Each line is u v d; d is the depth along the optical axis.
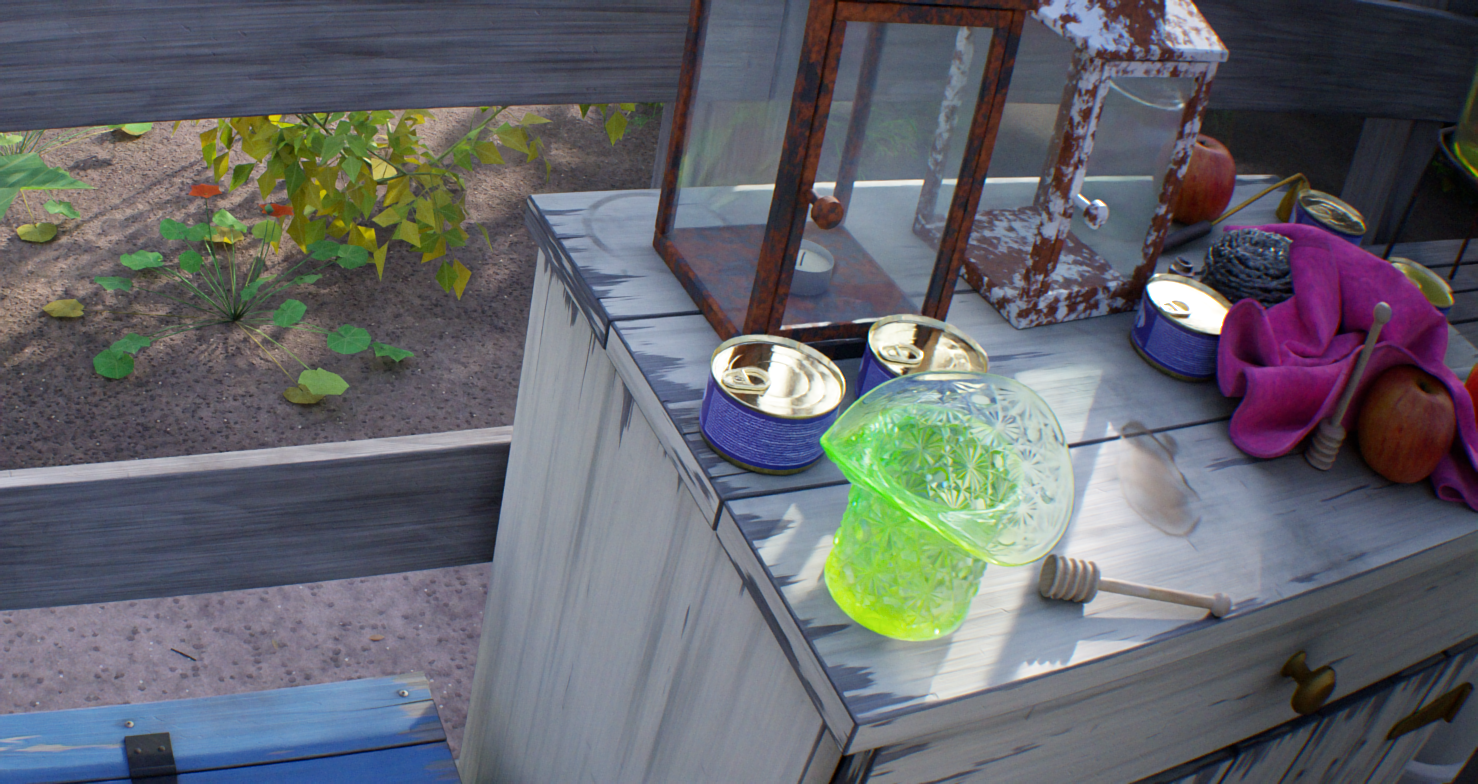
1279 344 0.746
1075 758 0.640
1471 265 1.117
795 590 0.602
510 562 1.021
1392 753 0.828
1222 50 0.715
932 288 0.740
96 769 1.014
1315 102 1.058
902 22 0.641
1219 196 0.892
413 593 1.846
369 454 1.039
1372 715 0.762
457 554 1.111
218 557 1.060
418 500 1.070
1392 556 0.619
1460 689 0.806
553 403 0.910
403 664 1.739
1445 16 1.041
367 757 1.041
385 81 0.872
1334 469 0.686
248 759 1.033
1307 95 1.050
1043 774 0.639
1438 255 1.126
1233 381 0.707
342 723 1.068
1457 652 0.769
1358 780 0.832
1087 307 0.802
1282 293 0.760
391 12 0.847
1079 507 0.654
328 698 1.089
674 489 0.735
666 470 0.744
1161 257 0.886
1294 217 0.918
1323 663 0.683
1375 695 0.743
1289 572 0.611
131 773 1.006
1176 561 0.619
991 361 0.762
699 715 0.715
